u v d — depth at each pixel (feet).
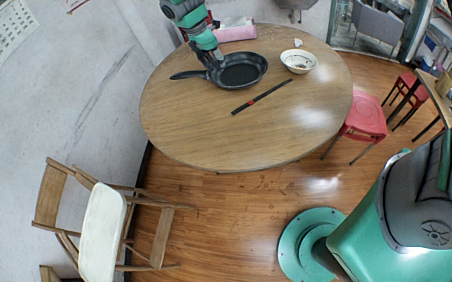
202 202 3.553
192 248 3.067
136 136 3.939
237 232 3.091
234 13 4.680
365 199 0.680
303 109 1.326
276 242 2.829
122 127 3.415
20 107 0.841
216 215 3.352
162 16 4.345
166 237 2.328
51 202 1.222
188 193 3.720
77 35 1.647
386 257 0.384
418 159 0.368
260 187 3.460
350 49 5.199
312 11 4.037
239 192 3.503
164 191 3.862
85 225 1.199
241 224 3.159
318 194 3.092
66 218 1.655
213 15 4.792
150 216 3.597
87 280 0.853
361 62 4.703
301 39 1.899
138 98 3.940
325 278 2.069
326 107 1.288
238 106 1.480
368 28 3.955
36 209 0.923
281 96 1.441
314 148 1.150
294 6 3.547
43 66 1.134
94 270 0.941
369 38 5.577
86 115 2.340
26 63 0.750
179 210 3.554
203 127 1.447
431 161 0.307
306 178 3.321
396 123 3.255
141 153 4.137
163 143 1.461
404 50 3.667
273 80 1.562
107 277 0.905
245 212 3.267
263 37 2.062
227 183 3.657
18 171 0.823
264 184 3.473
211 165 1.255
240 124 1.381
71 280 1.135
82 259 1.006
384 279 0.325
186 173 3.983
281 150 1.195
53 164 1.326
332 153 3.431
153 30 3.493
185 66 2.040
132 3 2.420
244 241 2.971
